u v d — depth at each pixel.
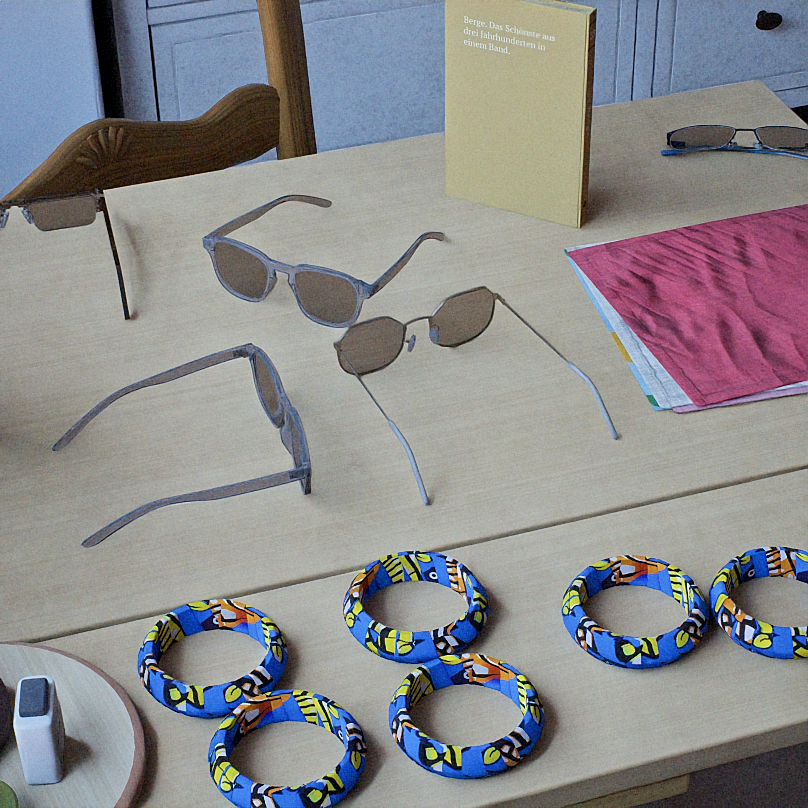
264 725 1.012
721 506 1.158
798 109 3.159
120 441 1.220
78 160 1.641
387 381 1.270
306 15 2.525
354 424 1.232
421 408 1.245
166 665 1.052
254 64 2.543
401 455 1.204
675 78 2.773
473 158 1.439
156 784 0.980
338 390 1.263
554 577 1.107
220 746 0.973
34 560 1.126
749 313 1.323
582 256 1.388
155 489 1.180
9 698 1.013
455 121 1.428
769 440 1.211
